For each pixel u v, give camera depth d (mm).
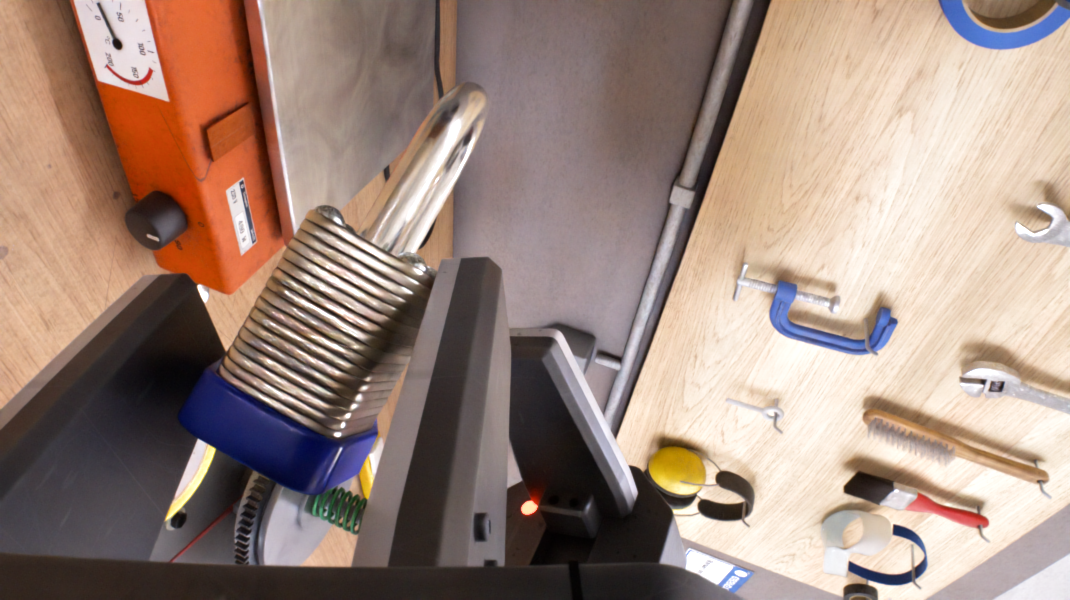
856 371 838
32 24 293
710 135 726
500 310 91
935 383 799
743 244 777
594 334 1043
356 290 85
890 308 754
